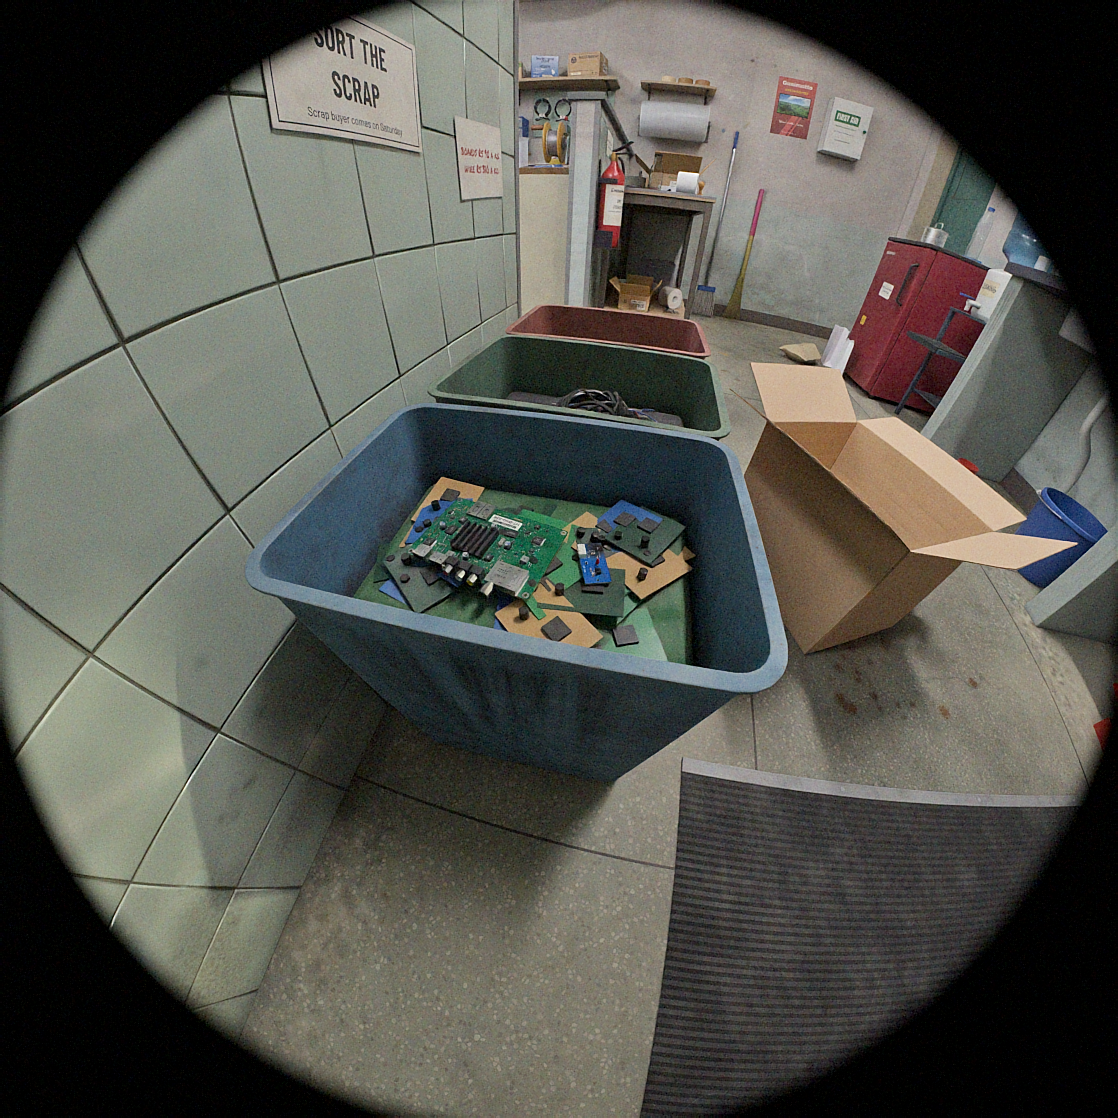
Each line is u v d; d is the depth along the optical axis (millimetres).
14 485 124
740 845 484
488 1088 281
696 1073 289
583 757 428
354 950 377
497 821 508
